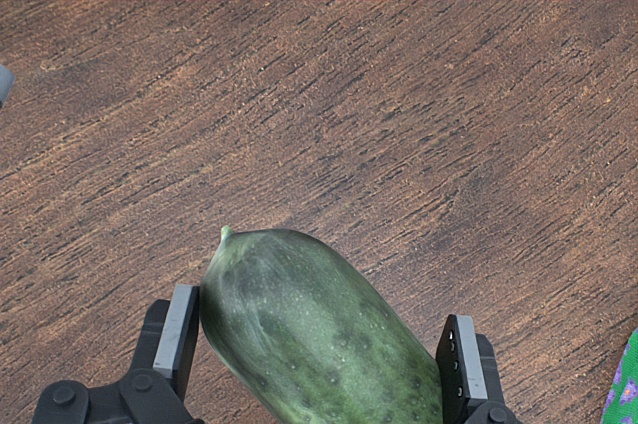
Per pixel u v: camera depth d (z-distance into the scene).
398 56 0.430
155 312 0.197
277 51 0.420
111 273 0.396
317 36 0.424
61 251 0.394
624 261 0.440
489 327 0.424
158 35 0.410
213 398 0.399
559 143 0.440
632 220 0.443
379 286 0.417
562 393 0.427
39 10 0.402
